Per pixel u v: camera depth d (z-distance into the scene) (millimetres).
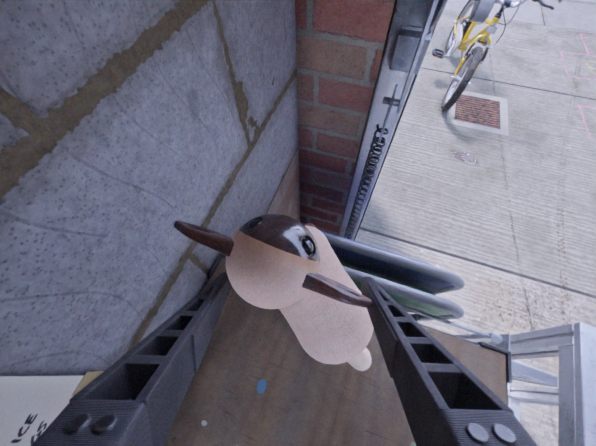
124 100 216
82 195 205
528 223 1492
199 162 336
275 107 524
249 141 456
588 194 1582
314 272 127
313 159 796
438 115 1929
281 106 553
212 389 363
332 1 453
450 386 83
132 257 273
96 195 216
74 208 202
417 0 436
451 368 83
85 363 254
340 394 358
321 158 781
